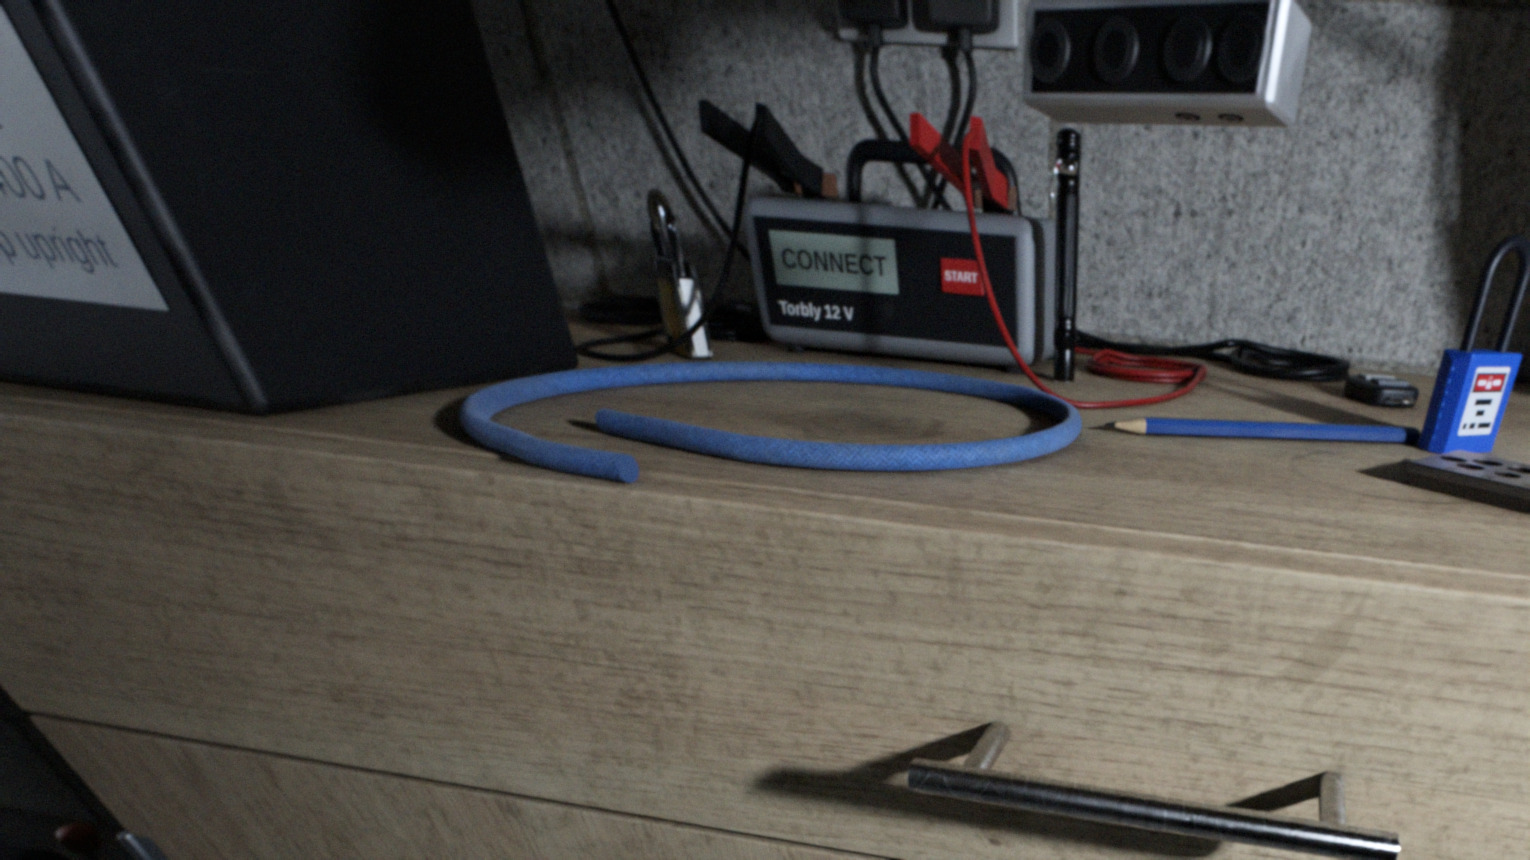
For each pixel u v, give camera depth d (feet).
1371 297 2.194
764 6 2.068
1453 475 1.098
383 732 1.225
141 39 0.882
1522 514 1.061
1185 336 2.331
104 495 1.056
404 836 1.367
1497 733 0.896
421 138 1.159
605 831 1.265
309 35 1.018
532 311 1.367
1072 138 1.473
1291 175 2.076
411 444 1.000
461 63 1.191
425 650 1.113
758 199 1.674
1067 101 0.863
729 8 2.084
